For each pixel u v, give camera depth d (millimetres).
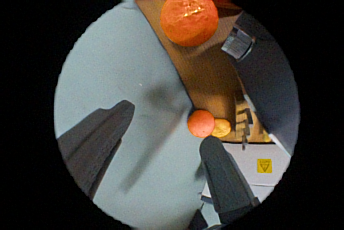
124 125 54
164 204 129
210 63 131
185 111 221
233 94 151
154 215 100
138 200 88
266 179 106
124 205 67
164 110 159
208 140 82
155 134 138
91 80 63
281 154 116
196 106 228
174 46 134
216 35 90
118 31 77
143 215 83
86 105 60
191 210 241
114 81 87
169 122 169
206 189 182
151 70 137
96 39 55
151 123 133
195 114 192
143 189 102
